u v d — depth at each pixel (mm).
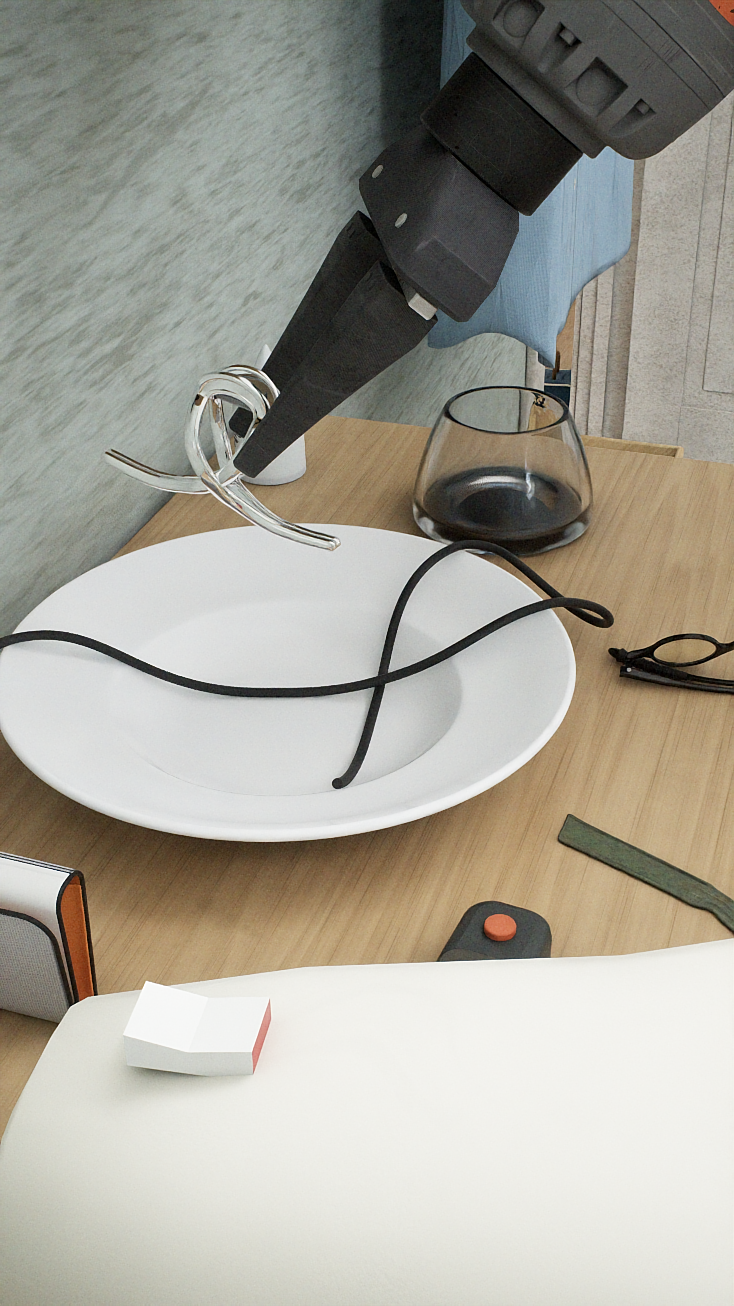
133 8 842
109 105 834
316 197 1159
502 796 697
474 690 718
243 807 641
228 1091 217
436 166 538
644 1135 201
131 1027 220
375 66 1240
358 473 991
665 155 2629
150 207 900
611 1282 190
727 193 2625
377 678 748
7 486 796
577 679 779
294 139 1098
